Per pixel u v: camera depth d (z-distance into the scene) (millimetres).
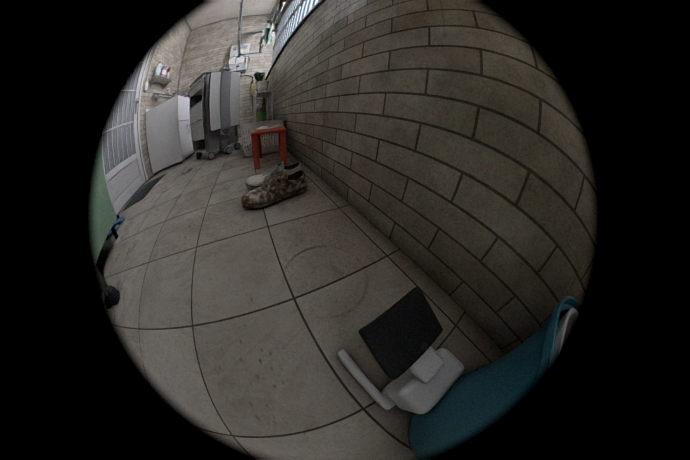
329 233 452
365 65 316
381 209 451
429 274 345
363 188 499
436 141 253
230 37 914
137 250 220
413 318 149
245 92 1880
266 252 370
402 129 312
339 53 373
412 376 123
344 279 334
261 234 419
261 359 170
